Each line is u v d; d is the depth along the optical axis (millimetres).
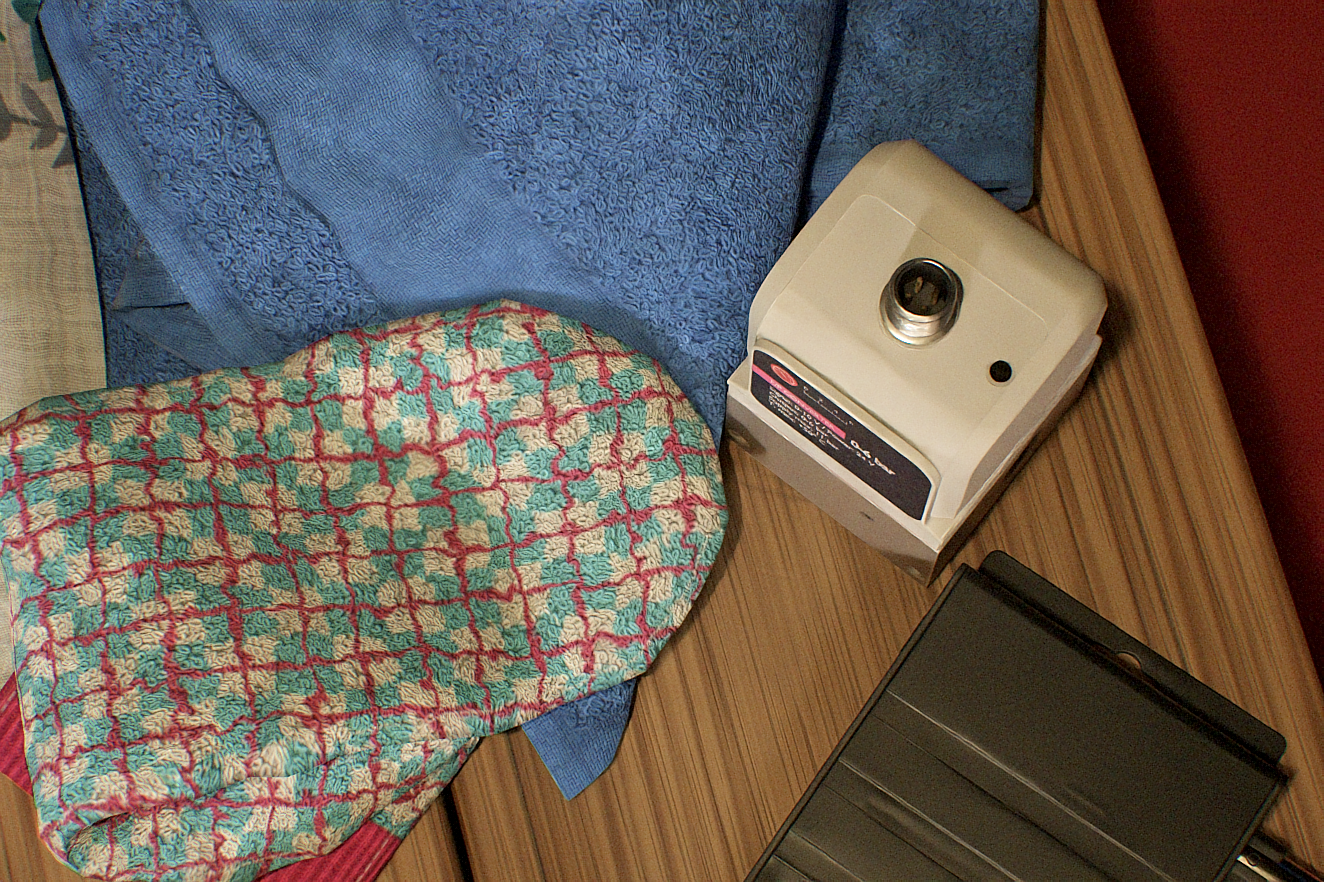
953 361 539
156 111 602
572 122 587
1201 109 921
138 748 560
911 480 551
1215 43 926
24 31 616
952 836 564
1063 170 632
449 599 590
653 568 589
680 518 590
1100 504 613
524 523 595
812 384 545
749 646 606
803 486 607
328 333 604
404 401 597
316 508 592
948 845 564
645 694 604
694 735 601
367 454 598
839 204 546
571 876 594
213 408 593
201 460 587
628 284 600
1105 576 610
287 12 601
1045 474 615
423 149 598
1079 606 606
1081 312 541
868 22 628
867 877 562
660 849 596
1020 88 614
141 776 558
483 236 595
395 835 592
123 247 620
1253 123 919
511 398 595
